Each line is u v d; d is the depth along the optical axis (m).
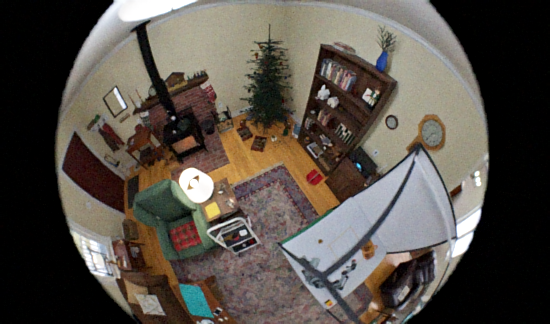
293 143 2.800
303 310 0.997
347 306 0.148
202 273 1.313
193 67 1.800
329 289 0.198
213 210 1.394
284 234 1.807
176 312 0.502
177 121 1.918
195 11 1.013
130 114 1.537
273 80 2.039
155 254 1.288
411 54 0.557
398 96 0.966
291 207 2.057
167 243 1.084
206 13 1.142
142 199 0.957
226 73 2.250
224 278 1.325
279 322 0.845
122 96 1.198
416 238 0.550
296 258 0.500
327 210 1.968
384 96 0.934
